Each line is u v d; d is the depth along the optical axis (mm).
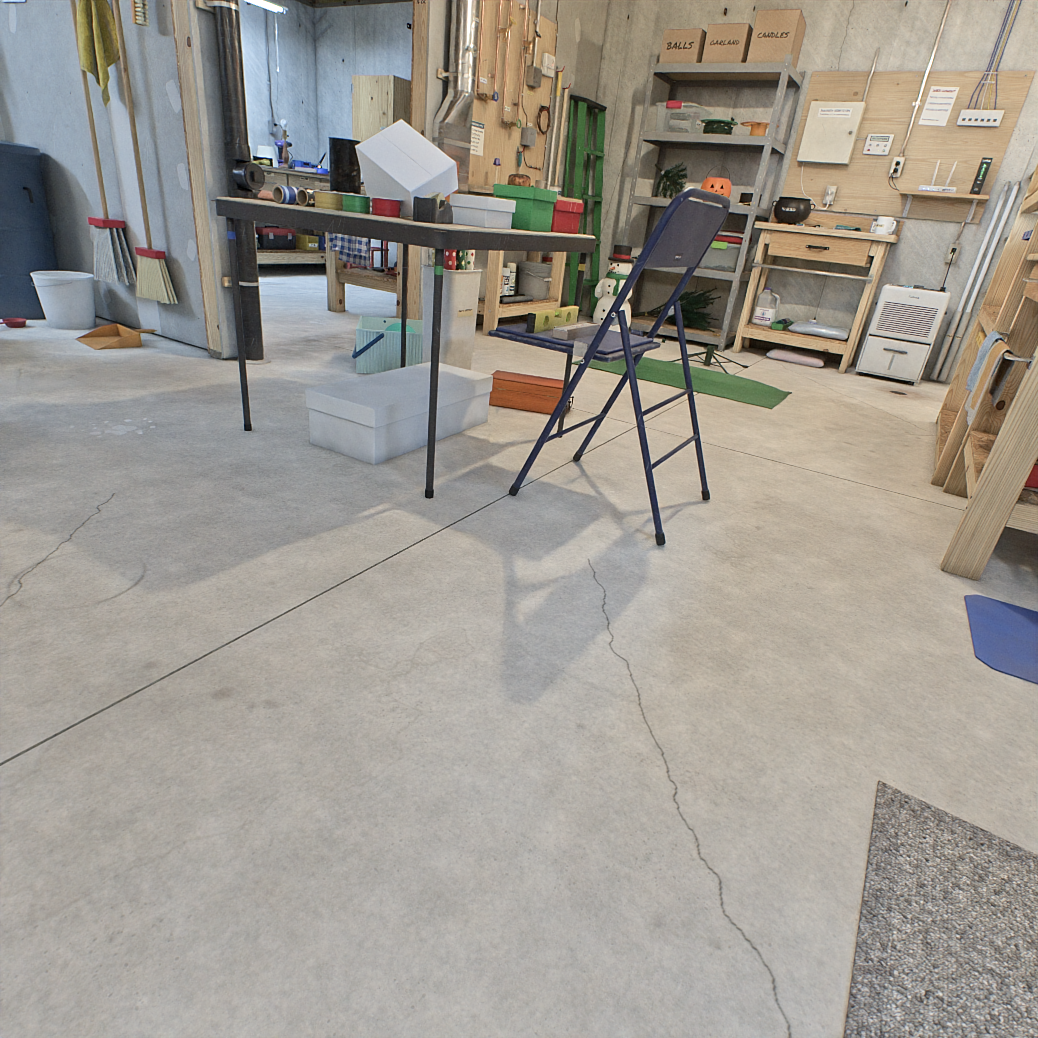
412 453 2127
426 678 1129
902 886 852
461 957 715
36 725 948
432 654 1190
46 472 1720
